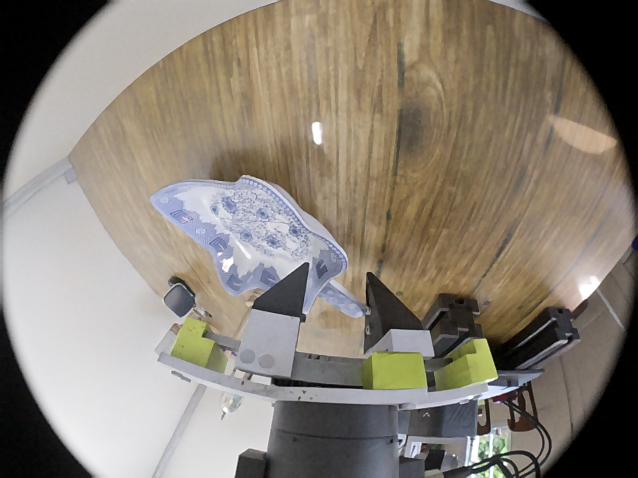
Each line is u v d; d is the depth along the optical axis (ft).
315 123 0.321
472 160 0.269
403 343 0.272
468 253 0.389
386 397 0.182
